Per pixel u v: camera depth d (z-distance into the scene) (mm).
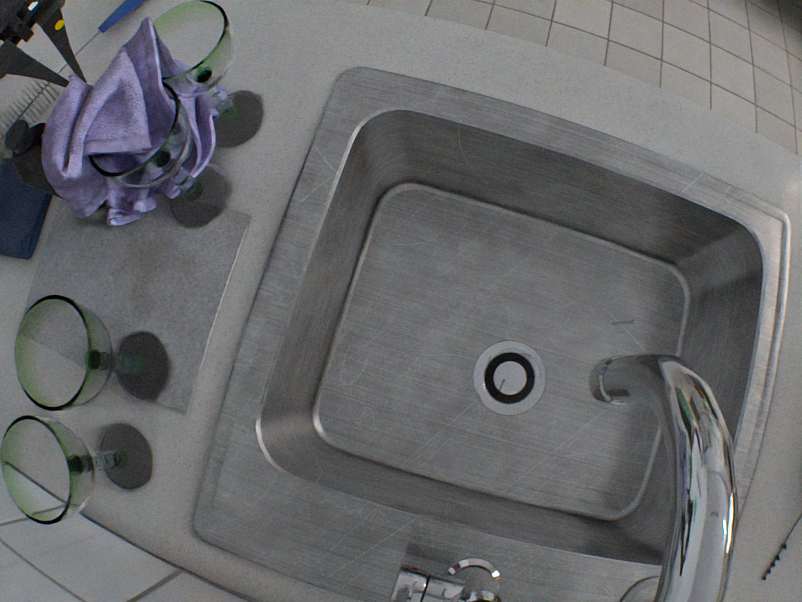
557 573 440
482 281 663
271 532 454
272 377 483
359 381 647
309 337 562
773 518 438
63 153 344
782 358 468
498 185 623
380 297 664
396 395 643
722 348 537
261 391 477
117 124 358
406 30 540
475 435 633
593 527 561
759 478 448
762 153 508
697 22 1550
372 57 534
